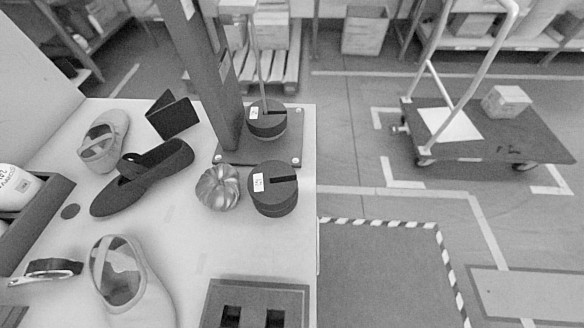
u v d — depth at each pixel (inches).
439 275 43.08
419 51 89.87
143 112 25.34
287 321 12.73
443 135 53.60
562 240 46.65
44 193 17.51
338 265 44.41
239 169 20.63
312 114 24.69
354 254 45.55
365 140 63.31
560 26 80.56
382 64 85.00
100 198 17.89
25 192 16.70
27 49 21.07
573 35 72.99
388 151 60.91
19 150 20.77
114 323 12.82
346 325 38.84
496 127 54.83
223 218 17.92
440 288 41.83
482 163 58.13
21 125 20.85
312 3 94.33
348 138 63.84
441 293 41.36
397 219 49.84
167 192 19.37
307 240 16.81
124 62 88.79
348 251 45.90
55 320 14.19
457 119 56.62
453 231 48.10
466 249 45.94
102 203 17.65
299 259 16.05
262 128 19.13
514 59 85.48
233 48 81.95
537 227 48.30
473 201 51.98
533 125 55.01
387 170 57.33
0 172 15.60
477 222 49.15
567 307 39.92
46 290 15.17
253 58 78.90
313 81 79.58
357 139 63.57
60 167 21.10
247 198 18.91
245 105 25.74
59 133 23.66
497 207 51.09
